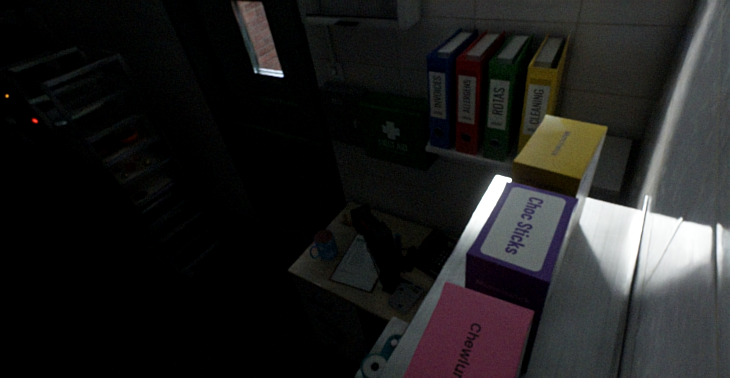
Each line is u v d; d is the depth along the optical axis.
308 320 2.544
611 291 0.560
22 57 3.001
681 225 0.367
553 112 1.200
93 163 2.753
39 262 3.353
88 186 2.780
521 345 0.328
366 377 1.262
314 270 1.891
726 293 0.223
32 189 4.281
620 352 0.462
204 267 3.034
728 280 0.225
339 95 1.699
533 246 0.405
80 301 2.950
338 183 2.224
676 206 0.413
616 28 1.058
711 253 0.265
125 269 3.140
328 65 1.702
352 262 1.890
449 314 0.359
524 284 0.390
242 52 2.210
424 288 1.724
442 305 0.368
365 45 1.543
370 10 1.421
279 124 2.441
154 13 2.194
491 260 0.399
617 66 1.111
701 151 0.383
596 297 0.556
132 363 2.490
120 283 3.031
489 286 0.422
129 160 2.594
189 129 2.842
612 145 1.199
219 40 2.257
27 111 2.498
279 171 2.791
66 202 3.635
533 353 0.508
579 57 1.149
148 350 2.544
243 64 2.271
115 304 2.878
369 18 1.405
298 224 3.133
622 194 1.242
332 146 2.048
